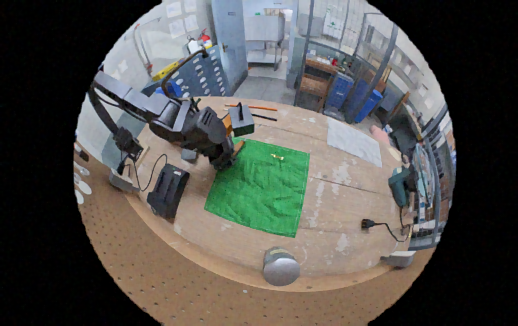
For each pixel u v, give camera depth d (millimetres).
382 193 317
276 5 1139
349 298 73
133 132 603
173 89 444
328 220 298
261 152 390
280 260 177
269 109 472
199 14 408
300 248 268
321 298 104
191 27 518
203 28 677
